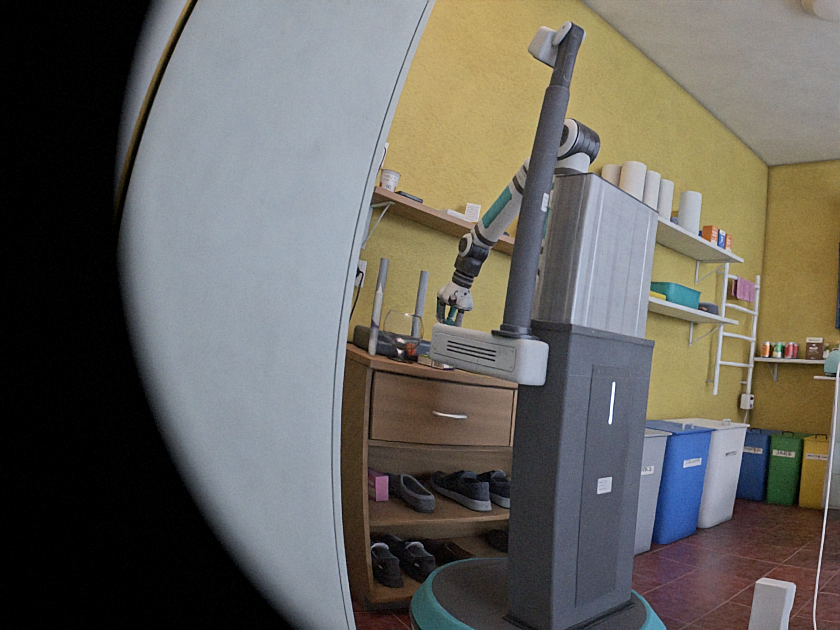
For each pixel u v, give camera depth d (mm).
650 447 2060
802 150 3887
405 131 1606
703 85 3140
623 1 2419
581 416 916
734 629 1261
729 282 3546
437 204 1716
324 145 694
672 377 2894
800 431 3475
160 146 418
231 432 475
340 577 562
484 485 1353
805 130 3569
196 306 465
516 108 2065
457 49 1803
